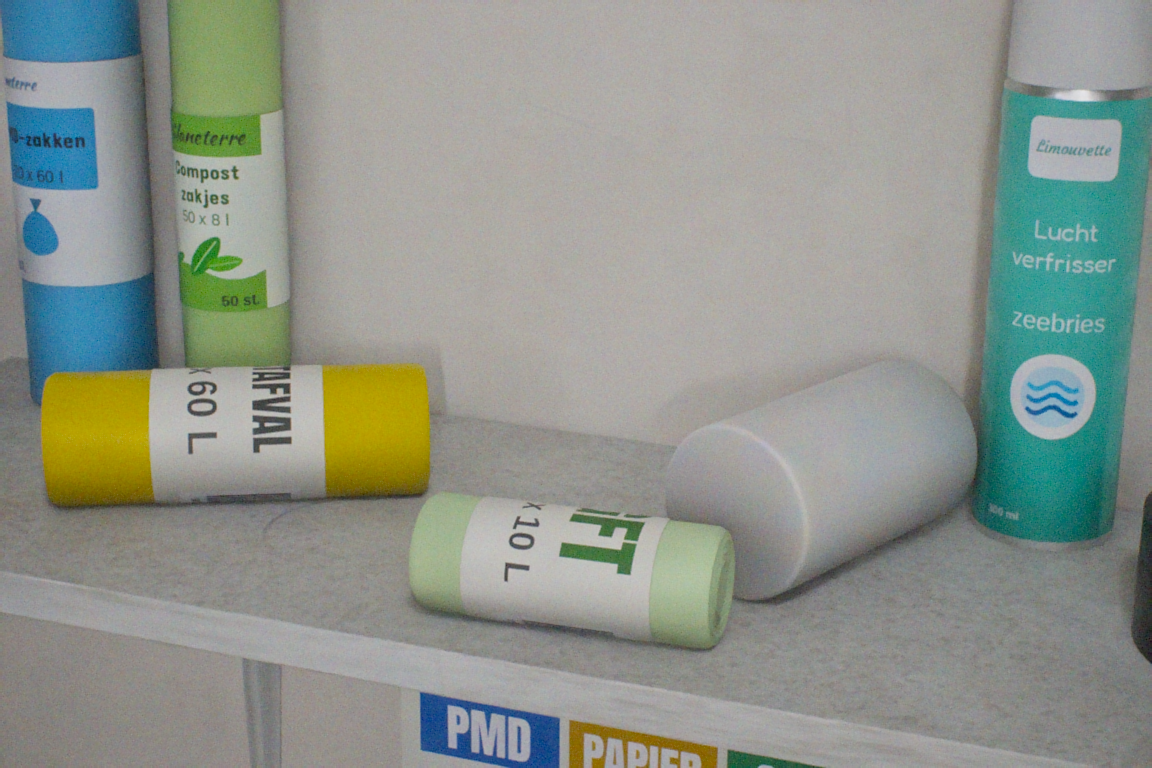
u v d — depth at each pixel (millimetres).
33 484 868
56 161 918
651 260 904
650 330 914
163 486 827
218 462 823
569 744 992
